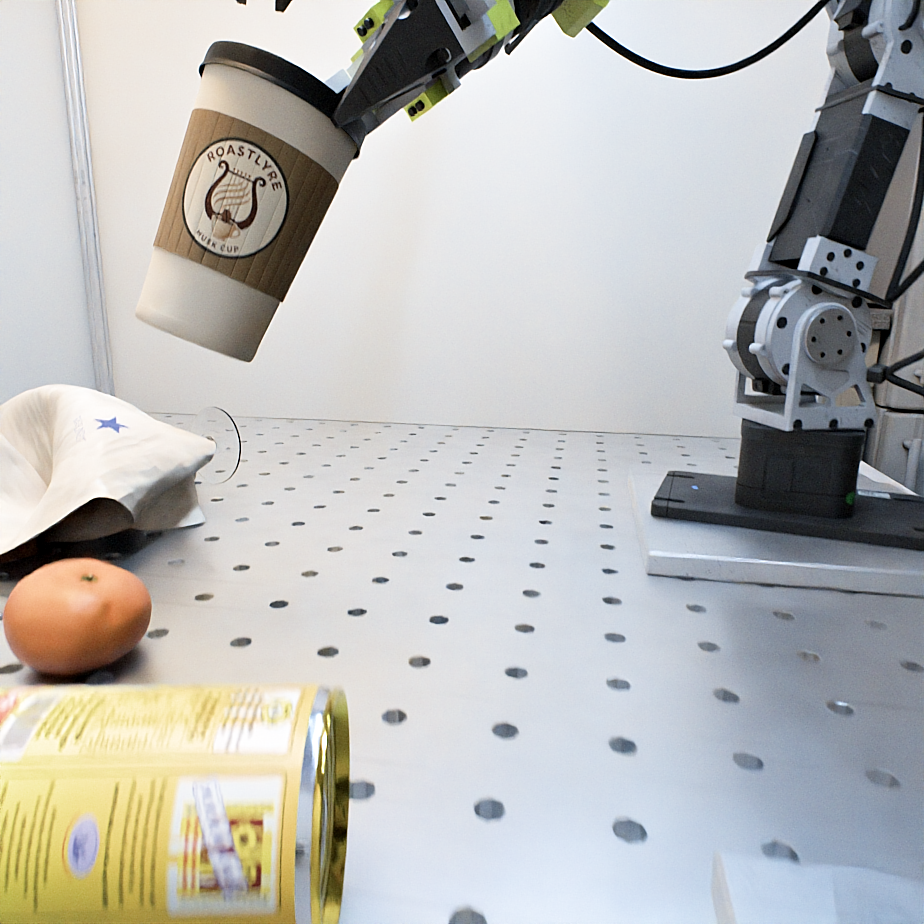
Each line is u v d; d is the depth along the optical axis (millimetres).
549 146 934
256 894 176
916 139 1621
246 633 402
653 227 931
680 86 888
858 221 495
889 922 199
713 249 922
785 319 509
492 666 368
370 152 980
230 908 176
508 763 292
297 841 178
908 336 1635
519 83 924
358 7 942
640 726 318
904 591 459
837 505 528
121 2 1002
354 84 348
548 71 914
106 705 203
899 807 269
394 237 1000
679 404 974
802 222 525
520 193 954
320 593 456
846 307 514
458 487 711
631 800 272
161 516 567
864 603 449
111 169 1060
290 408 1090
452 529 583
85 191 1055
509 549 538
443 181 970
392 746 303
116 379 1138
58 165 1023
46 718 197
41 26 978
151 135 1036
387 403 1057
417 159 970
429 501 662
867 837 254
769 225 903
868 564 468
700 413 972
